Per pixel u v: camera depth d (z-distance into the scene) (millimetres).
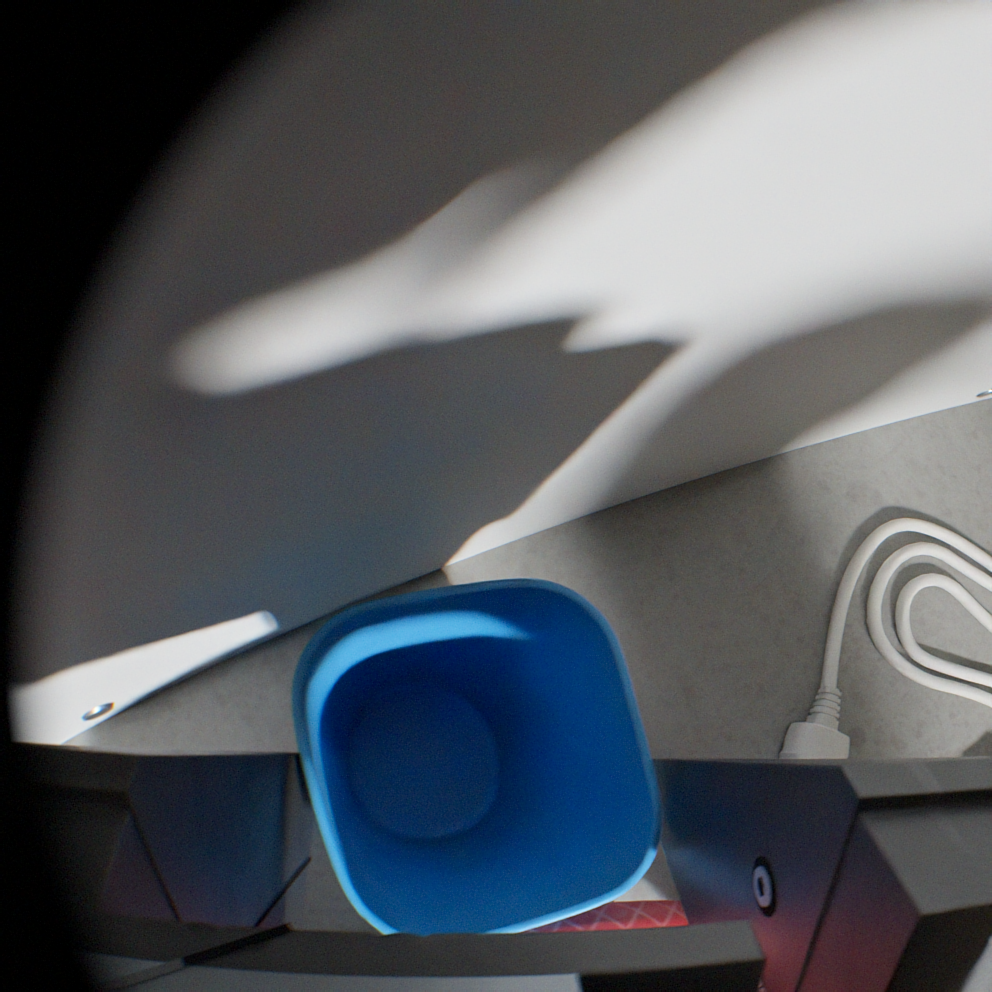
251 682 165
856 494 318
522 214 59
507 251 64
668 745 251
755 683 276
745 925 57
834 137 70
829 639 294
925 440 347
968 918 72
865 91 62
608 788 158
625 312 95
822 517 306
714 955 53
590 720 159
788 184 77
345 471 96
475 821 201
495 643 166
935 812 82
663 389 141
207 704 155
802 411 227
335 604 178
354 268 51
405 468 110
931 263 128
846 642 304
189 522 75
